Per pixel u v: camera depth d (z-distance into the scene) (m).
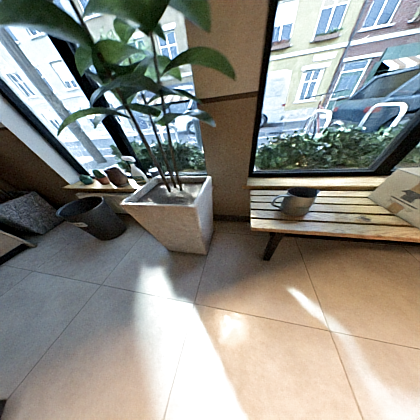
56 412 0.498
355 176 0.870
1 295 0.885
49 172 1.181
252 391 0.494
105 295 0.822
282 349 0.571
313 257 0.891
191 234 0.749
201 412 0.469
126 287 0.849
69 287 0.885
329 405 0.457
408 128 0.671
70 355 0.619
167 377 0.540
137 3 0.280
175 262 0.960
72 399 0.518
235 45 0.475
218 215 1.221
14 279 0.974
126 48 0.362
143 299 0.783
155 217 0.665
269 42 0.536
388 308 0.646
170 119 0.473
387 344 0.554
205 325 0.660
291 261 0.883
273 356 0.558
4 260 1.111
